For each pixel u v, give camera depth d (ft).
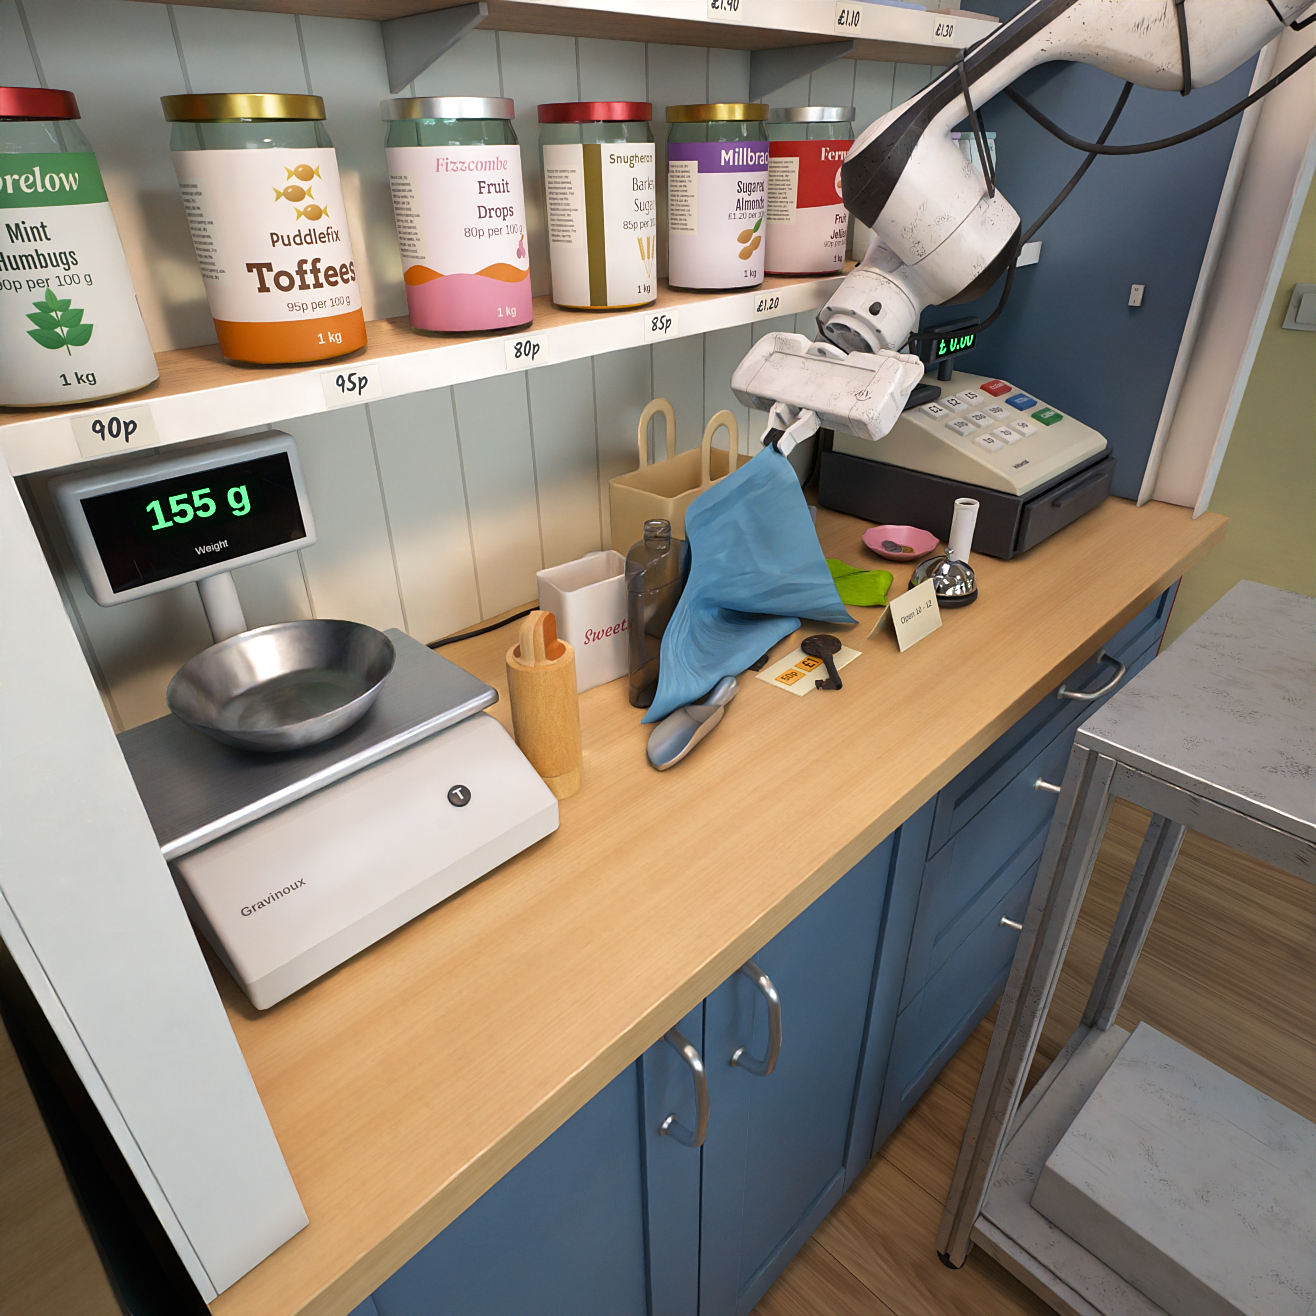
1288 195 3.759
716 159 2.914
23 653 0.926
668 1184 2.665
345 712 2.124
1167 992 5.535
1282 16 2.107
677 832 2.431
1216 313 4.095
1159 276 4.135
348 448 2.881
